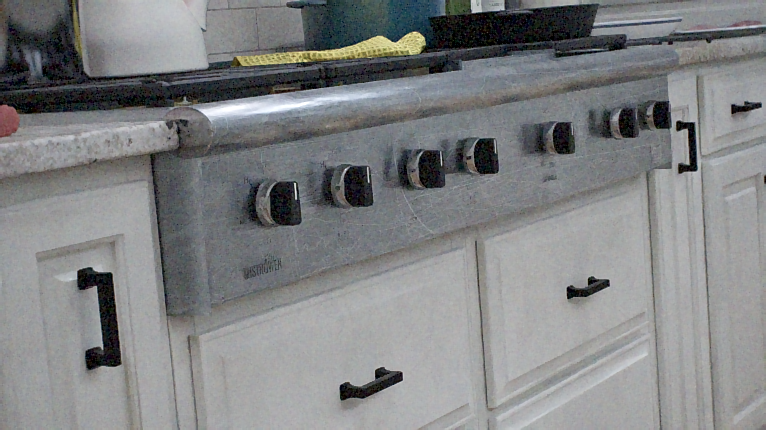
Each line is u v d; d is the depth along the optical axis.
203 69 2.020
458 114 1.844
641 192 2.449
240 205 1.475
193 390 1.506
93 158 1.330
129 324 1.400
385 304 1.775
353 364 1.717
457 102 1.805
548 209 2.192
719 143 2.765
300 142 1.561
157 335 1.429
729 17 3.372
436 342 1.877
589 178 2.173
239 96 2.160
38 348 1.297
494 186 1.925
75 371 1.337
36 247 1.294
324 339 1.667
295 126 1.519
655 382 2.544
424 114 1.754
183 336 1.493
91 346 1.354
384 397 1.774
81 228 1.341
